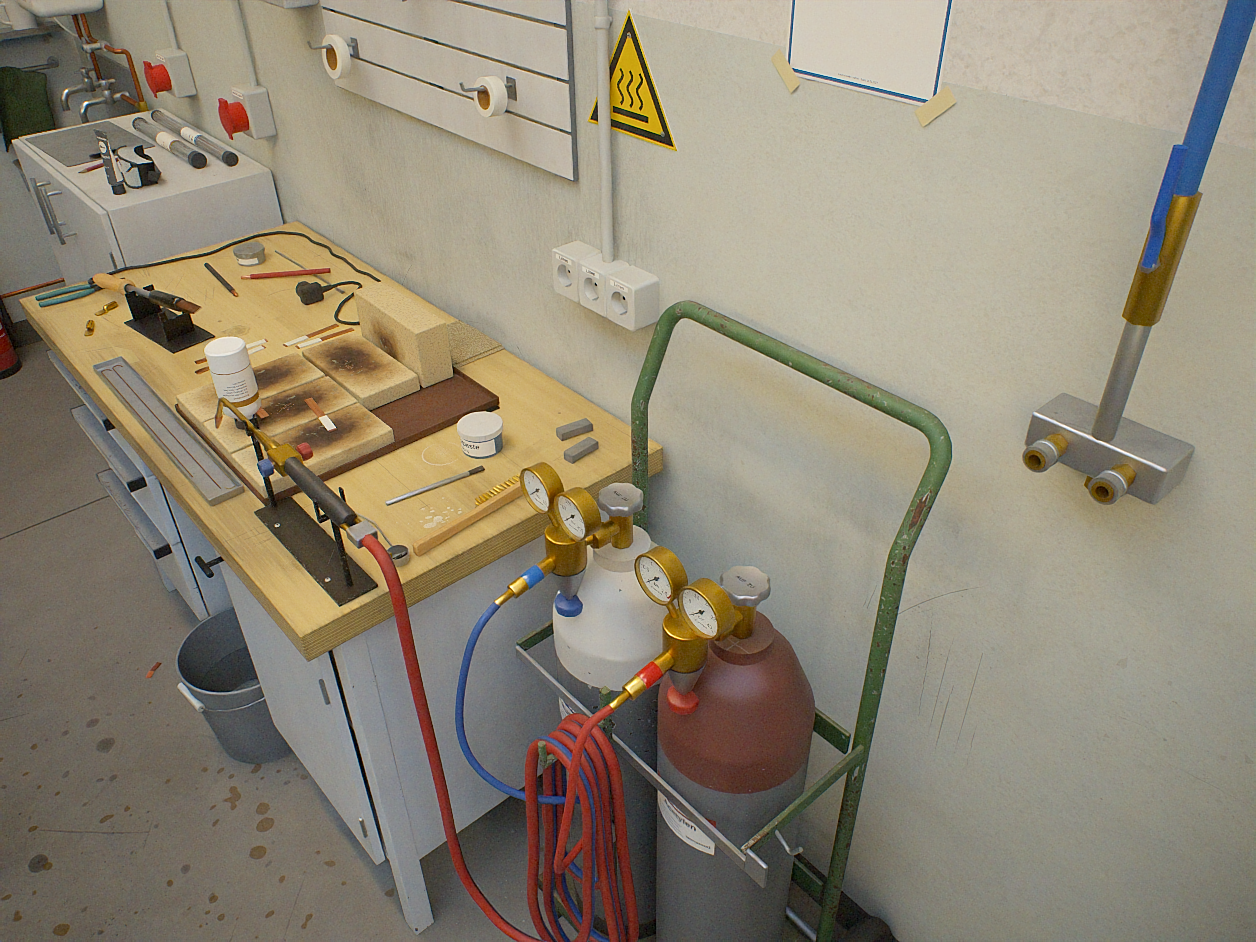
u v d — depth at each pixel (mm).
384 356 1808
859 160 1118
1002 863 1411
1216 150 837
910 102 1039
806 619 1535
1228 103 816
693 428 1562
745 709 1170
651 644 1329
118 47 3060
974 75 974
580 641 1339
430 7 1632
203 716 2255
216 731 2094
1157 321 885
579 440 1637
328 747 1624
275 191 2501
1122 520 1045
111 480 2278
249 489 1538
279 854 1965
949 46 982
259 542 1436
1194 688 1059
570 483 1540
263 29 2197
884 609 1169
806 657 1575
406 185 1974
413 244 2054
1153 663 1086
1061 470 1078
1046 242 986
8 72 3267
